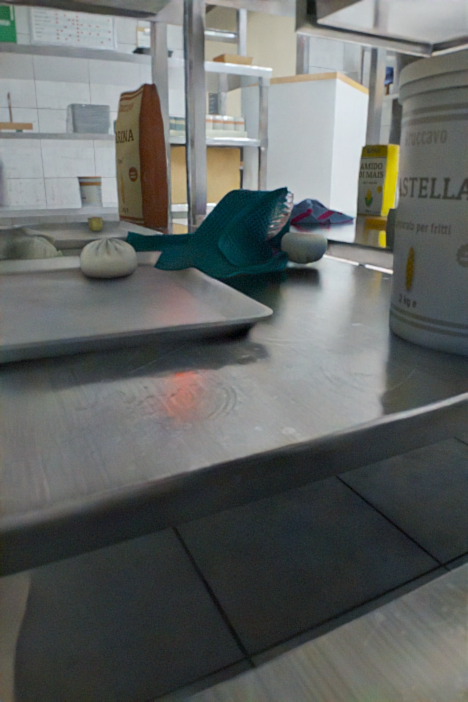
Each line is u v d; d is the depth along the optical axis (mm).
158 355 360
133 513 210
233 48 6907
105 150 3767
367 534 462
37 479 209
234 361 349
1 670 324
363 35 1330
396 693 158
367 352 368
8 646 343
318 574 414
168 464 222
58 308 486
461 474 556
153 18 1062
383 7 1106
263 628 362
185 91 1349
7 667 327
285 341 392
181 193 2621
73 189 3749
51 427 254
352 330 422
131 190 1264
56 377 319
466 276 342
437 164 335
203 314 465
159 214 1283
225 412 272
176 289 570
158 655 339
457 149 321
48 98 3478
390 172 1457
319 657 172
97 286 574
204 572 416
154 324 433
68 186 3726
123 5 1003
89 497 199
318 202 1354
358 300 527
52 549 198
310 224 1204
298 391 300
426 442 290
